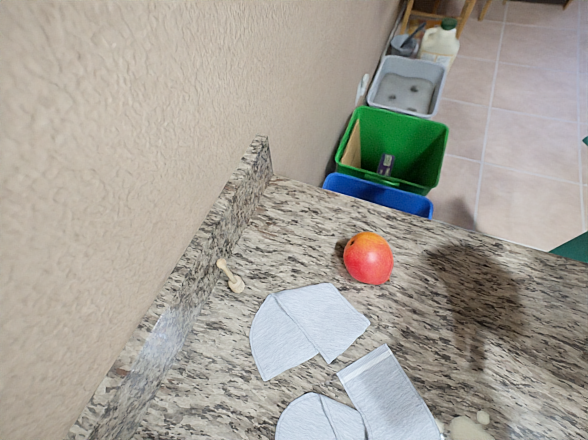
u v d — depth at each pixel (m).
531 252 0.500
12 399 0.240
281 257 0.496
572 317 0.451
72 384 0.289
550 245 1.507
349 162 1.335
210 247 0.415
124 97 0.243
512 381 0.411
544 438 0.384
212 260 0.434
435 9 2.442
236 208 0.459
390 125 1.358
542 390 0.407
